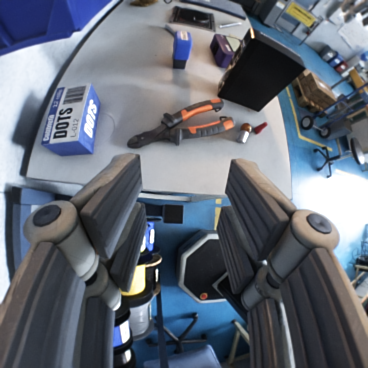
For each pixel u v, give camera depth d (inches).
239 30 15.11
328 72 98.10
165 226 42.89
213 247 34.58
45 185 10.92
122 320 8.43
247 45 6.42
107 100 9.56
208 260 33.80
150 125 9.94
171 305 38.81
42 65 6.90
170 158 9.85
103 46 10.28
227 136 11.05
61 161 8.23
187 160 10.07
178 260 36.11
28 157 8.30
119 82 9.99
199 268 33.04
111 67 10.07
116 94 9.78
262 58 7.01
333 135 62.05
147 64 10.79
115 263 1.98
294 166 57.49
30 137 8.17
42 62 6.74
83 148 7.72
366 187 77.97
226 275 33.35
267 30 82.61
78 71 9.39
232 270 2.45
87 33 10.66
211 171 10.30
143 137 9.23
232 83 9.72
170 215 8.00
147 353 32.92
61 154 7.95
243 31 15.28
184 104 10.76
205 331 38.86
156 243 41.52
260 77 8.52
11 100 5.24
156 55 11.12
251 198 2.01
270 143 11.92
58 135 6.38
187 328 35.17
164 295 39.06
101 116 9.30
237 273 2.23
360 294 51.98
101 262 1.98
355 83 45.68
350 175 71.18
